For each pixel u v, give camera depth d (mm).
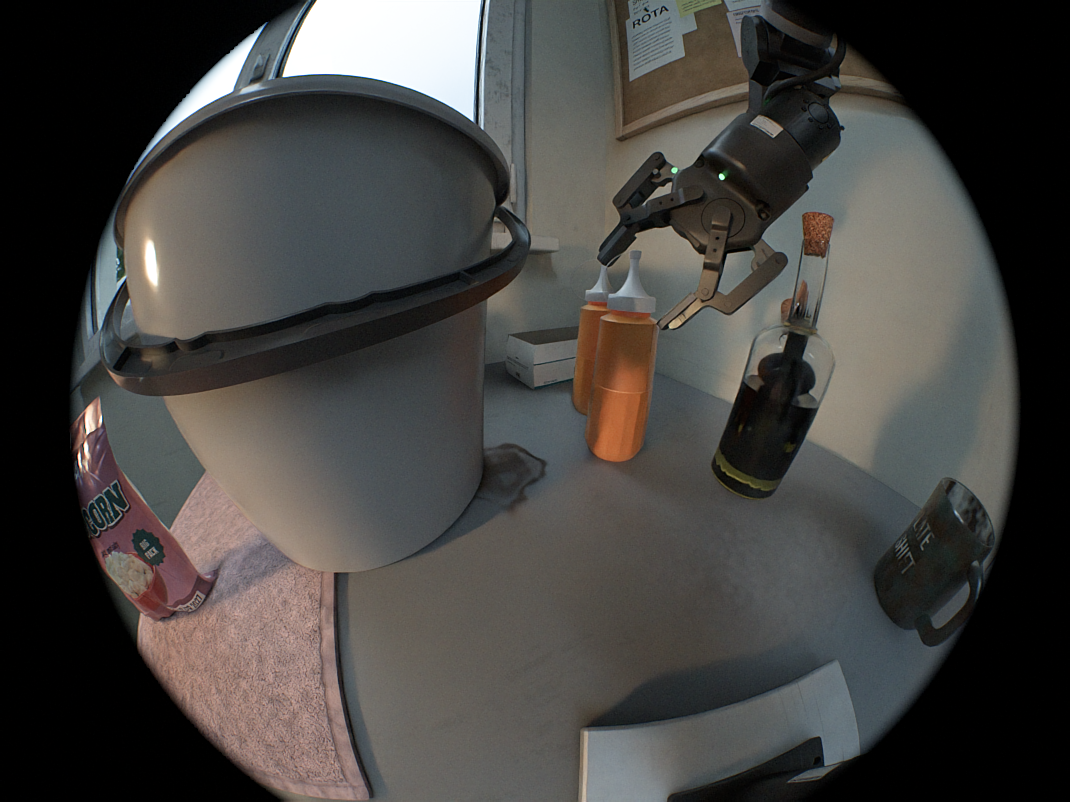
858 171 115
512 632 117
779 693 55
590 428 250
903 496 143
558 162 426
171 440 231
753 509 184
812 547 137
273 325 55
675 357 483
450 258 104
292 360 57
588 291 276
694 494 207
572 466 248
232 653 54
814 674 54
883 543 112
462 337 133
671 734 55
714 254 143
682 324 188
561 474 238
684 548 161
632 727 62
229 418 61
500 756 58
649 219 170
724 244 137
